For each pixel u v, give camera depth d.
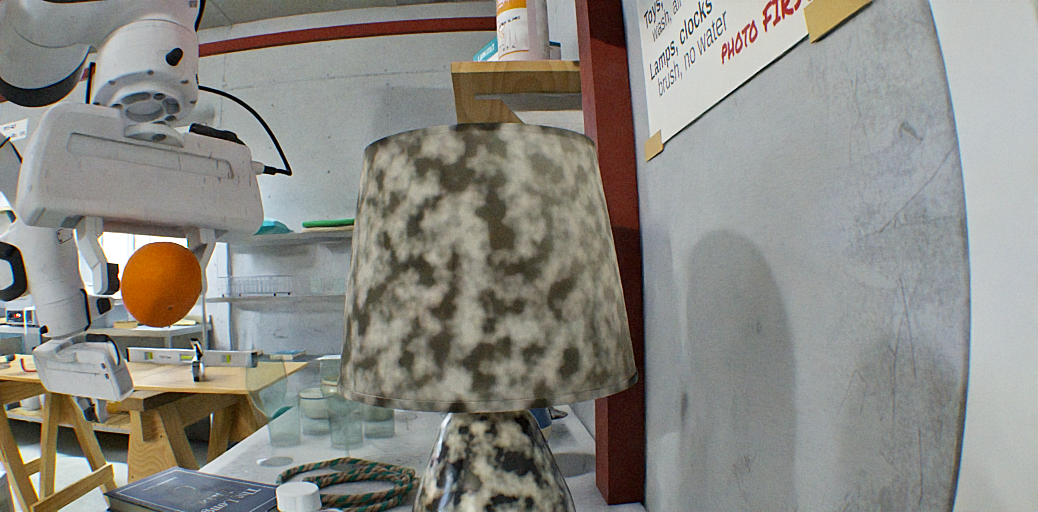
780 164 0.386
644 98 0.717
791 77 0.357
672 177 0.631
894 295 0.263
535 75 0.914
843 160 0.306
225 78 3.772
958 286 0.212
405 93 3.836
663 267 0.679
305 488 0.384
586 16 0.789
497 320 0.409
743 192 0.452
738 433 0.466
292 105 3.793
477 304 0.410
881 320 0.274
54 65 0.352
